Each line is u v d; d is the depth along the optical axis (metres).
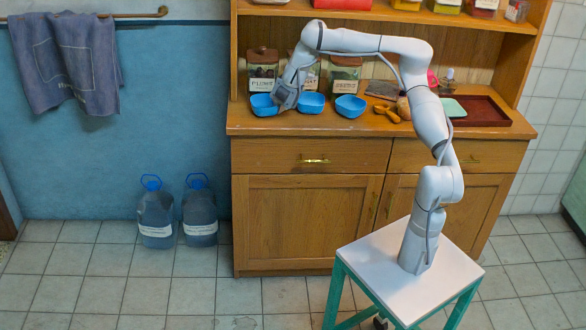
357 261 1.262
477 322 1.849
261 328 1.782
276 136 1.524
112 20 1.539
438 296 1.174
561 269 2.112
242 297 1.898
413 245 1.181
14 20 1.498
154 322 1.761
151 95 1.815
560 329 1.823
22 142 1.885
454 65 1.832
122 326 1.730
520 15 1.531
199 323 1.777
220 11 1.636
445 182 1.057
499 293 1.981
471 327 1.828
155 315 1.788
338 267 1.310
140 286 1.898
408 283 1.207
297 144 1.551
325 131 1.511
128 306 1.809
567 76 1.911
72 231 2.117
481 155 1.652
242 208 1.704
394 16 1.467
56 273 1.905
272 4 1.460
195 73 1.777
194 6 1.615
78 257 1.991
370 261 1.264
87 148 1.937
